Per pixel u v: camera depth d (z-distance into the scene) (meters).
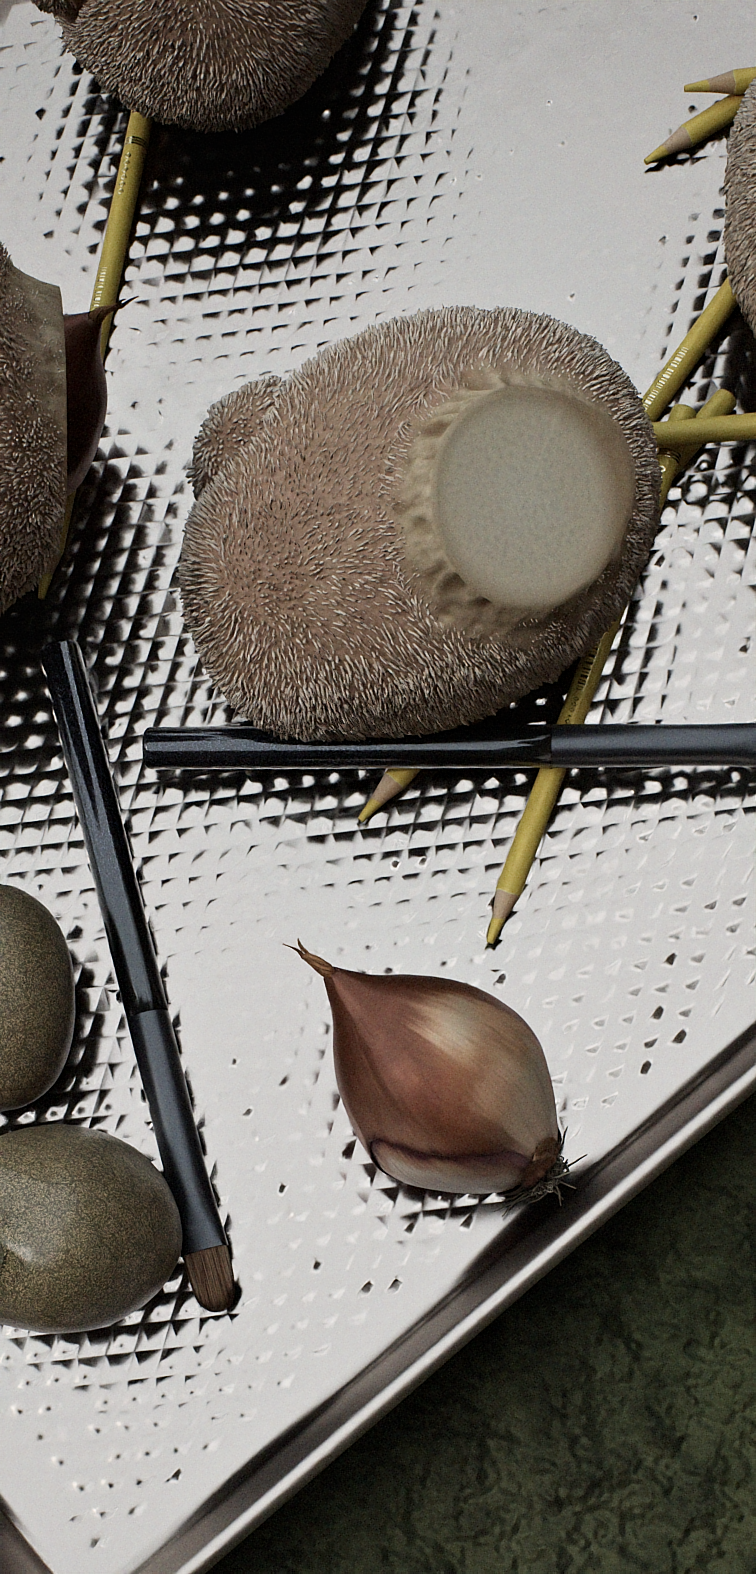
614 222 0.522
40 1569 0.460
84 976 0.491
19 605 0.513
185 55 0.490
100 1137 0.454
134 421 0.521
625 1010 0.479
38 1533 0.464
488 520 0.433
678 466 0.502
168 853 0.496
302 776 0.497
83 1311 0.434
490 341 0.446
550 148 0.528
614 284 0.519
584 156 0.527
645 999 0.479
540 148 0.528
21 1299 0.431
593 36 0.534
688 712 0.493
